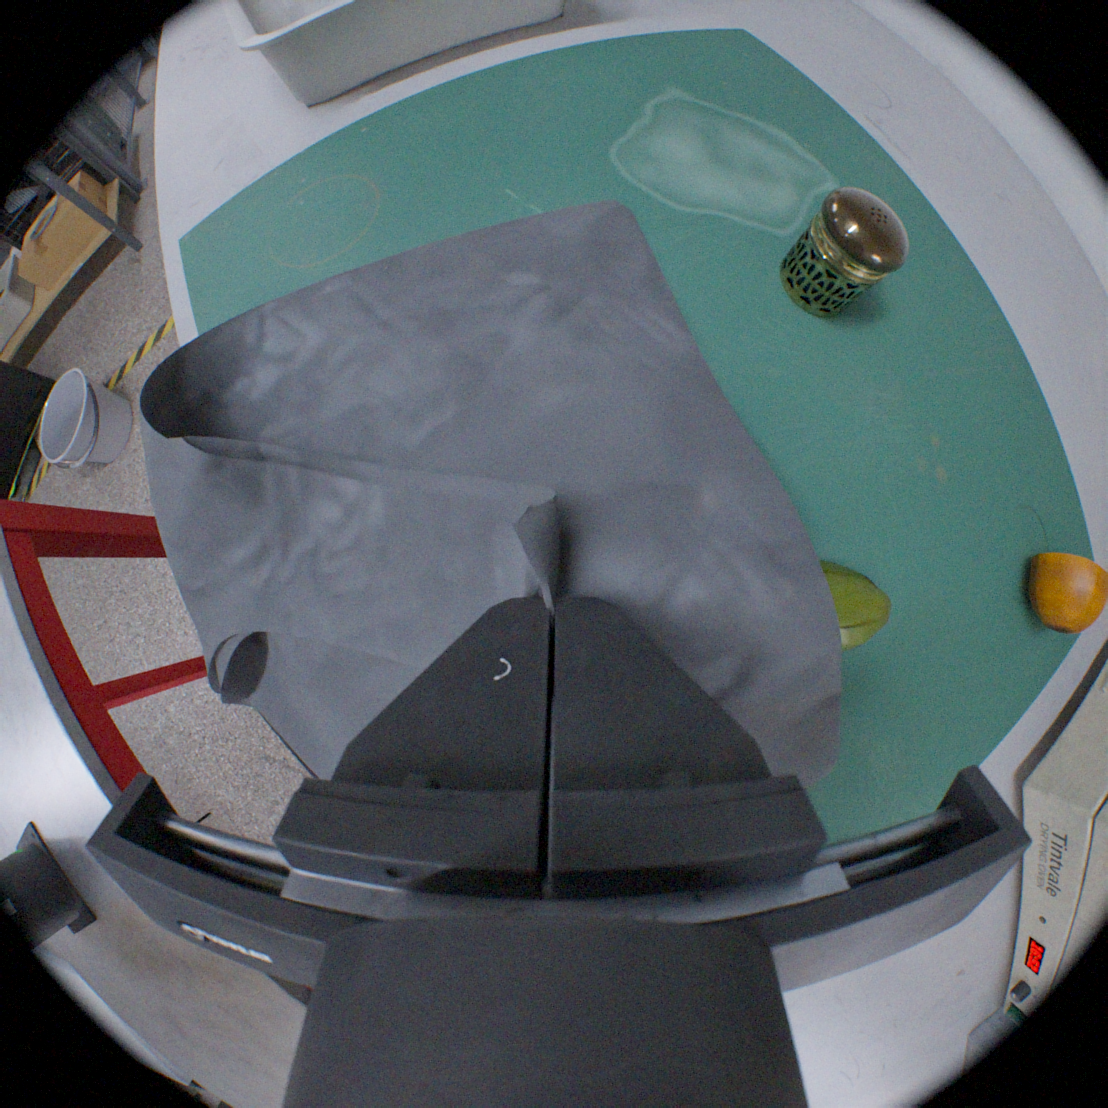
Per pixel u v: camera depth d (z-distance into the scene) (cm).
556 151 18.4
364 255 18.3
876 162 18.8
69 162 71.7
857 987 18.3
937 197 19.0
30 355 106.3
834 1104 18.1
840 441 18.4
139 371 107.3
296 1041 16.3
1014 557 18.5
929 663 18.4
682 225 18.5
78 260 88.3
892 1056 18.3
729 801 5.5
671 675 9.4
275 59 13.2
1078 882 10.8
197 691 106.6
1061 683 18.8
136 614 106.5
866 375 18.5
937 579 18.4
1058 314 19.1
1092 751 13.6
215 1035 16.1
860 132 18.8
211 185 18.4
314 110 18.5
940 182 19.1
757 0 19.2
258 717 106.9
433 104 18.4
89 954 15.9
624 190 18.5
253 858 5.5
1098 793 11.2
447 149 18.4
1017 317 19.0
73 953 15.8
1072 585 14.2
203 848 5.5
